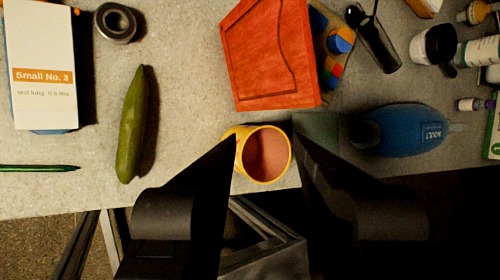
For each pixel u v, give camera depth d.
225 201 0.118
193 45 0.393
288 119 0.487
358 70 0.560
